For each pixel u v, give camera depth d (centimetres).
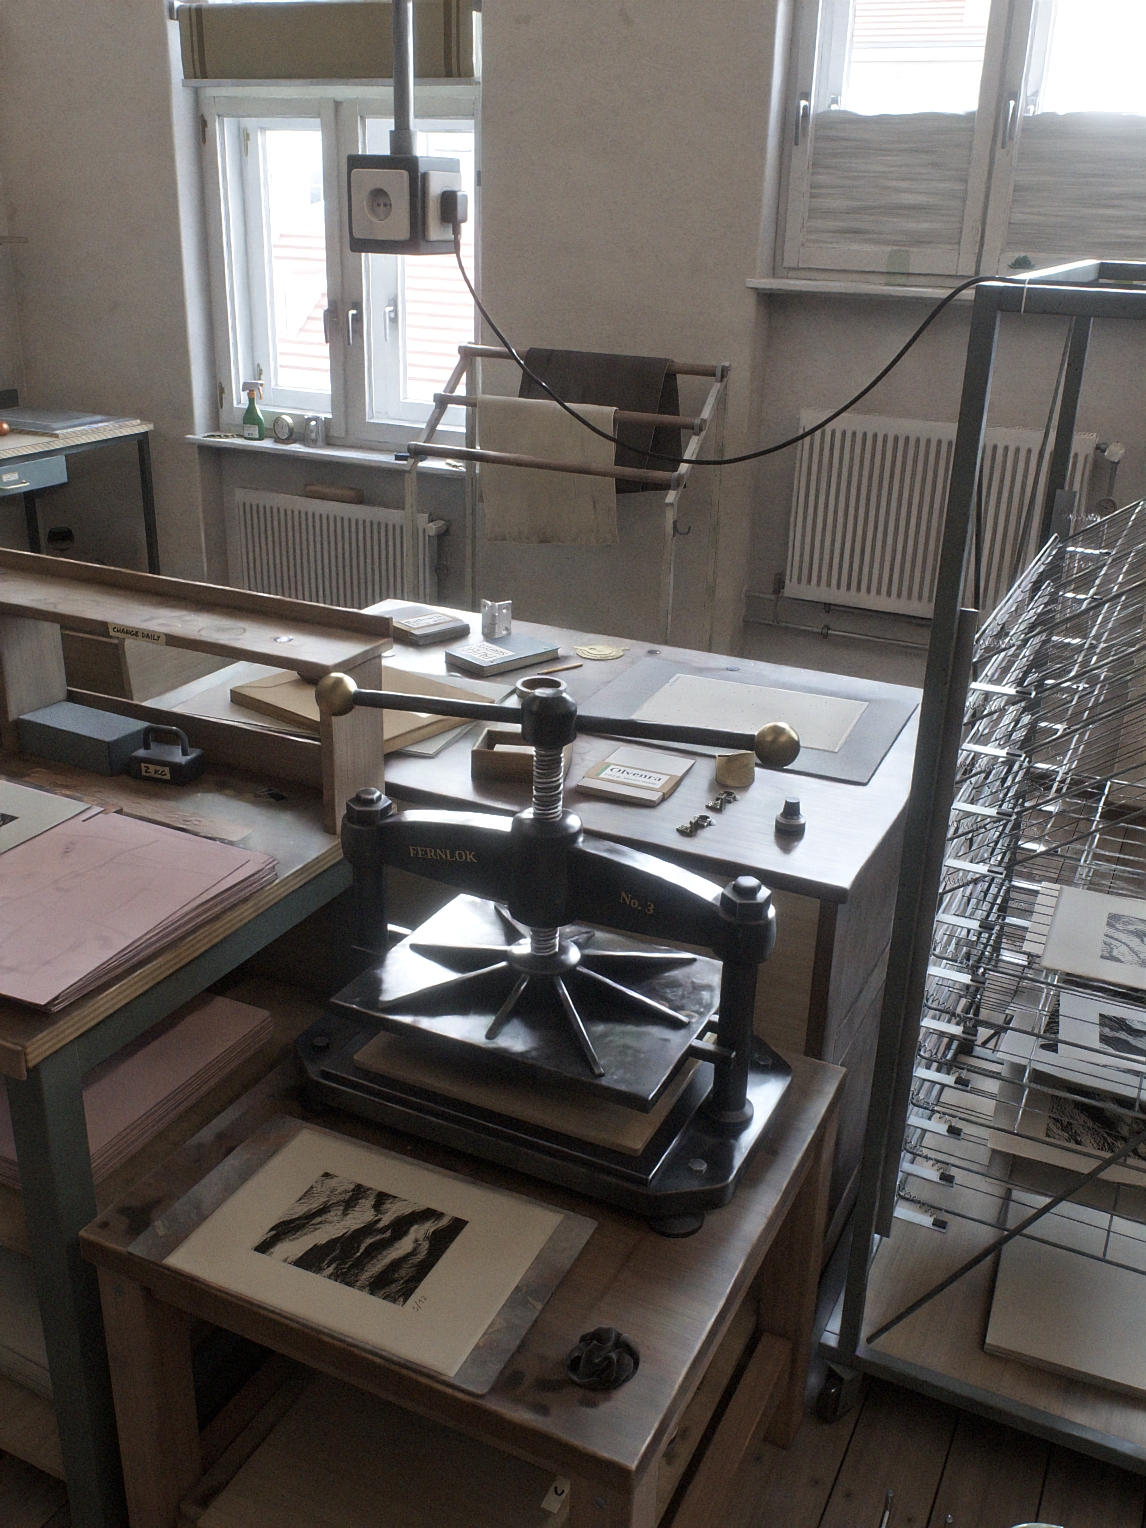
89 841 192.1
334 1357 146.7
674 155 430.3
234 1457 182.6
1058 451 244.1
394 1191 167.0
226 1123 179.2
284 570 555.0
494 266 468.7
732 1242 161.5
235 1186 167.1
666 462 447.9
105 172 525.5
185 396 543.7
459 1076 175.4
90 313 550.8
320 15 470.0
